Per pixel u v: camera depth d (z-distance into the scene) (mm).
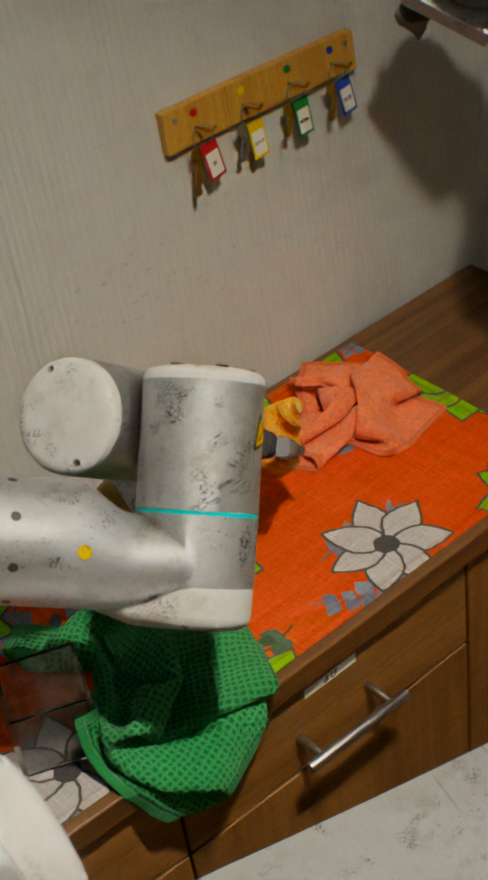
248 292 1677
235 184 1585
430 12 1347
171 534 1182
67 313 1534
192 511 1177
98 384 1201
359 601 1471
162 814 1375
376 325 1810
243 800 1495
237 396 1177
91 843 1377
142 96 1452
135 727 1335
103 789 1361
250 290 1677
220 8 1452
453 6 1329
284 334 1746
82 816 1344
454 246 1859
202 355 1681
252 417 1189
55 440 1222
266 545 1556
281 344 1751
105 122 1442
